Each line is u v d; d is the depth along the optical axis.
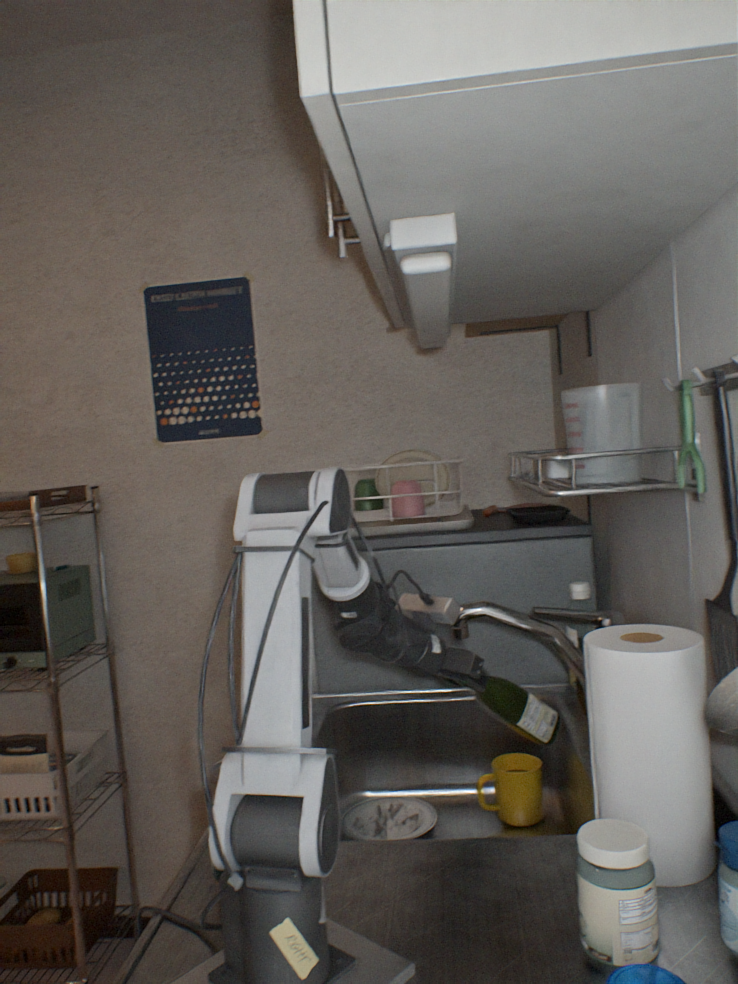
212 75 1.934
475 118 0.497
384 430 1.946
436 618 0.967
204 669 0.615
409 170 0.580
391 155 0.548
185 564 2.021
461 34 0.438
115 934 2.097
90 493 2.035
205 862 0.837
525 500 1.922
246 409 1.978
